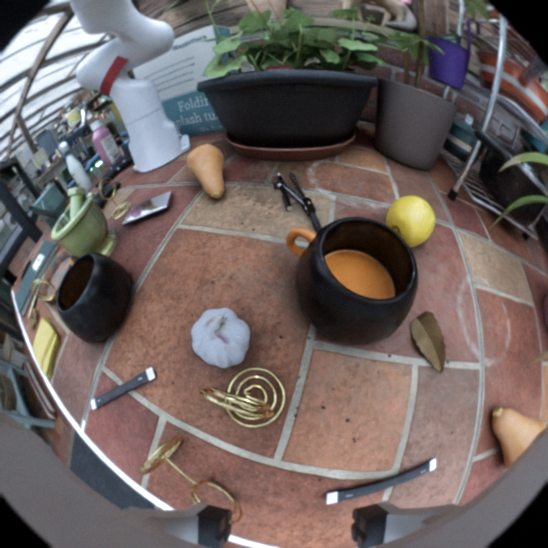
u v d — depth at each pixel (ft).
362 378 0.493
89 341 0.549
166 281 0.740
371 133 1.466
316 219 0.794
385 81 0.739
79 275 0.644
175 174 1.255
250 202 0.946
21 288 0.809
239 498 0.325
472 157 0.616
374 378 0.487
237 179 1.083
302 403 0.479
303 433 0.431
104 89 0.692
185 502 0.303
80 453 1.436
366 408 0.444
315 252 0.494
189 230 0.885
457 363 0.447
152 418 0.463
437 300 0.581
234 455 0.407
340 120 0.882
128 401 0.489
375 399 0.453
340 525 0.236
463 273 0.620
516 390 0.273
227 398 0.287
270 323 0.617
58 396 0.455
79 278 0.649
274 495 0.329
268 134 0.973
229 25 1.099
